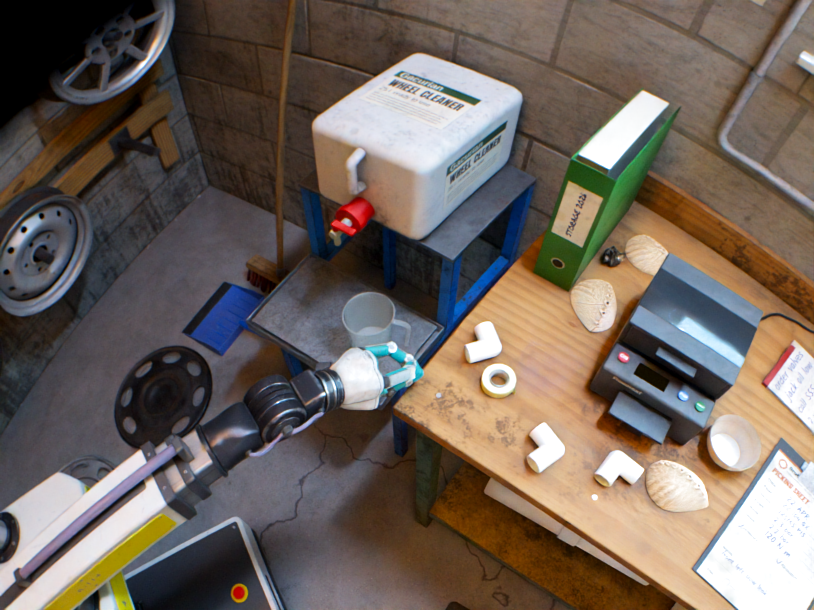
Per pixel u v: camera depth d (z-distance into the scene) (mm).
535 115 1072
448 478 1913
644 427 991
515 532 1714
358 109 909
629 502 1027
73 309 1702
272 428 758
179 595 1483
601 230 961
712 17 655
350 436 1886
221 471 747
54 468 1695
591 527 1009
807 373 1131
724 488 1061
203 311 1869
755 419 1097
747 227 1069
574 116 1028
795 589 1048
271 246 1952
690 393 975
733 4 608
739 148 900
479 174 1115
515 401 1025
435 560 1866
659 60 799
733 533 1045
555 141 1121
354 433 1889
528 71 958
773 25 609
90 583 706
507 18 837
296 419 777
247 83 1285
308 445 1860
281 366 1886
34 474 1676
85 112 1063
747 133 858
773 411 1108
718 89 799
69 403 1737
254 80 1264
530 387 1033
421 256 1808
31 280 1224
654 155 949
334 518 1837
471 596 1865
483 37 907
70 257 1352
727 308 949
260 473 1821
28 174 1023
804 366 1133
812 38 592
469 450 998
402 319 1407
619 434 1045
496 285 1058
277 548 1794
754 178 947
